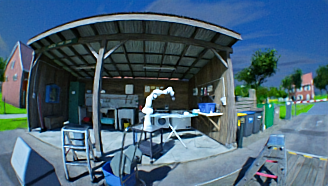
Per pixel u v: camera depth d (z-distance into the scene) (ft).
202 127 11.706
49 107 7.679
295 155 2.308
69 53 8.296
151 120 13.539
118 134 10.805
